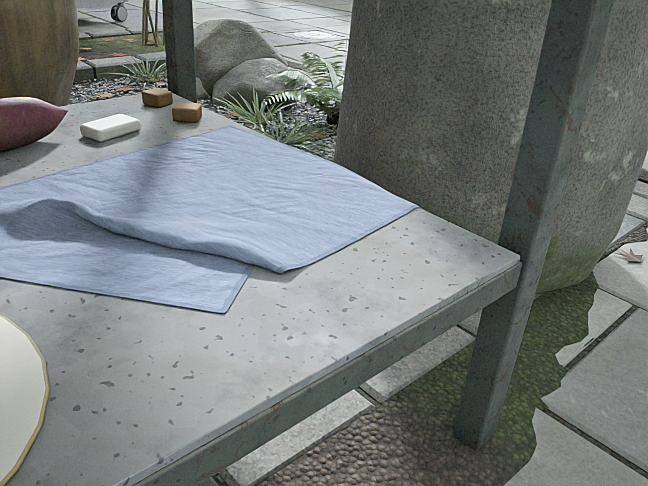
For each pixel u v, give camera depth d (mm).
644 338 752
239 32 1591
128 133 655
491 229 744
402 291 404
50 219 452
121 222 440
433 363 688
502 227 470
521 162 439
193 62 815
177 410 295
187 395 305
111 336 343
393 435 583
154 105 752
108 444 273
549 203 441
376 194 544
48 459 263
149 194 517
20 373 307
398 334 373
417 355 699
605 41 608
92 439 275
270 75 1496
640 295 847
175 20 772
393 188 777
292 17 3128
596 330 763
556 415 629
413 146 730
